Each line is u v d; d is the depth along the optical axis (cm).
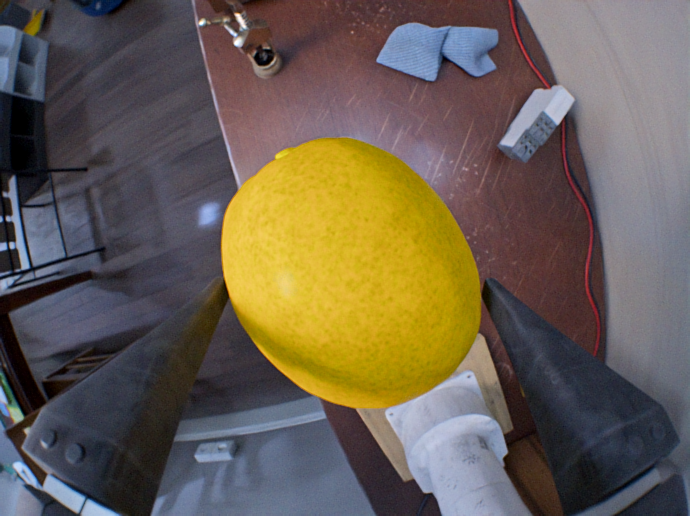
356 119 37.3
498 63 35.9
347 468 86.4
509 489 22.4
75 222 123.5
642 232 30.8
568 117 36.8
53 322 131.3
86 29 106.8
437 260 7.4
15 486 61.0
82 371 135.3
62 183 120.4
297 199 7.0
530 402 6.3
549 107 28.0
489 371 40.2
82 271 127.0
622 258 36.7
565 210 38.8
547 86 35.9
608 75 26.6
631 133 27.2
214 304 8.8
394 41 34.6
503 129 37.3
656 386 29.1
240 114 37.0
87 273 124.0
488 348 41.5
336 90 36.7
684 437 19.1
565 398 5.0
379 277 6.8
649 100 21.4
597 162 36.8
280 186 7.3
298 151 8.0
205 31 35.0
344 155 7.6
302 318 7.0
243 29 25.5
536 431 44.1
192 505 77.3
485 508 20.6
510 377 42.3
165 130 118.5
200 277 127.5
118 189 121.7
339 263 6.8
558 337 6.6
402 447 41.8
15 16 76.7
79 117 115.7
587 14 23.7
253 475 91.6
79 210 122.7
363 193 7.1
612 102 28.4
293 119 37.2
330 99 36.9
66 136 116.8
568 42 30.8
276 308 7.2
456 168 38.1
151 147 119.4
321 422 116.1
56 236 124.3
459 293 7.7
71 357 134.2
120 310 129.7
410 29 33.2
